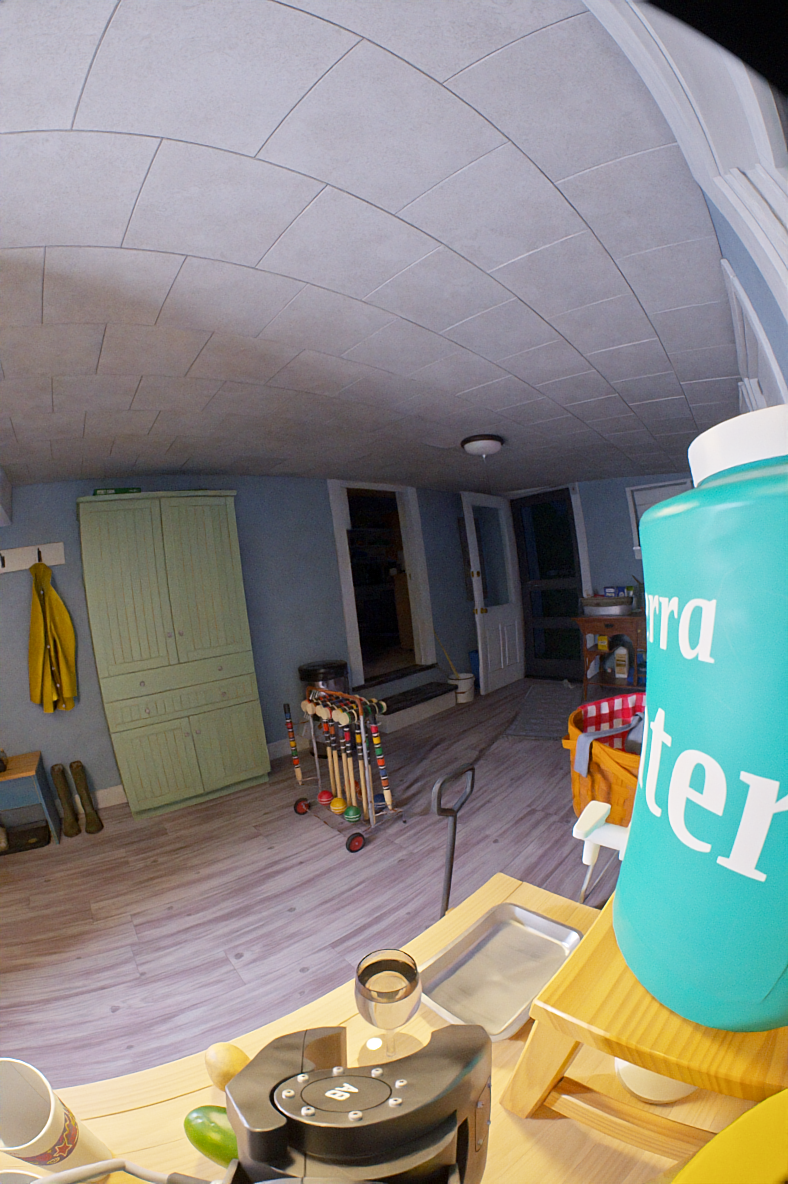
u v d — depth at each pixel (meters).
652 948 0.113
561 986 0.137
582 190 0.337
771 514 0.069
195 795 2.328
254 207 0.491
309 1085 0.074
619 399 1.344
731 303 0.424
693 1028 0.071
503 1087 0.165
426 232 0.575
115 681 2.018
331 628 3.257
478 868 1.418
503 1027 0.226
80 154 0.246
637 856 0.148
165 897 1.433
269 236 0.588
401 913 1.251
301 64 0.155
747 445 0.088
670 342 0.780
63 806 2.005
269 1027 0.270
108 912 1.304
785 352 0.267
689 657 0.116
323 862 1.645
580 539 3.413
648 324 0.732
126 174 0.330
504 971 0.293
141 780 2.093
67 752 2.195
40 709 2.108
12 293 0.534
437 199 0.465
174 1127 0.147
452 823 0.771
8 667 1.998
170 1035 0.747
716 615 0.099
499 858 1.448
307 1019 0.278
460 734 2.948
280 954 1.109
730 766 0.092
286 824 2.016
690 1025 0.074
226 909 1.362
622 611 2.772
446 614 4.021
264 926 1.258
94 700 2.300
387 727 3.222
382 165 0.385
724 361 0.745
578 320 0.830
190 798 2.310
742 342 0.522
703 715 0.108
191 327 0.918
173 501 2.164
